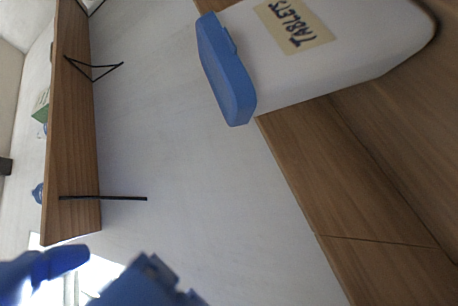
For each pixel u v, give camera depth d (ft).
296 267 0.685
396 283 0.516
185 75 1.239
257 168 0.840
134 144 1.415
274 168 0.798
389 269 0.528
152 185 1.212
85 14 2.575
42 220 1.037
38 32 4.525
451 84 0.370
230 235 0.850
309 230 0.684
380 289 0.531
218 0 1.144
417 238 0.510
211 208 0.933
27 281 0.190
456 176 0.409
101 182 1.579
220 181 0.934
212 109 1.053
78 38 2.121
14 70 4.751
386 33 0.390
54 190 1.127
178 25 1.393
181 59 1.295
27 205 2.564
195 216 0.977
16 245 2.499
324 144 0.678
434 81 0.393
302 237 0.692
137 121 1.452
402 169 0.519
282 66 0.492
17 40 4.771
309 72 0.463
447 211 0.447
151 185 1.217
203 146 1.038
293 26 0.497
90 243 1.492
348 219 0.600
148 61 1.531
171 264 1.004
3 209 3.262
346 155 0.635
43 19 4.184
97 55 2.186
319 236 0.635
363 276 0.555
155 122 1.322
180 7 1.423
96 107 1.924
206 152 1.018
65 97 1.531
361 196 0.593
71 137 1.439
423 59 0.399
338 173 0.638
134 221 1.243
